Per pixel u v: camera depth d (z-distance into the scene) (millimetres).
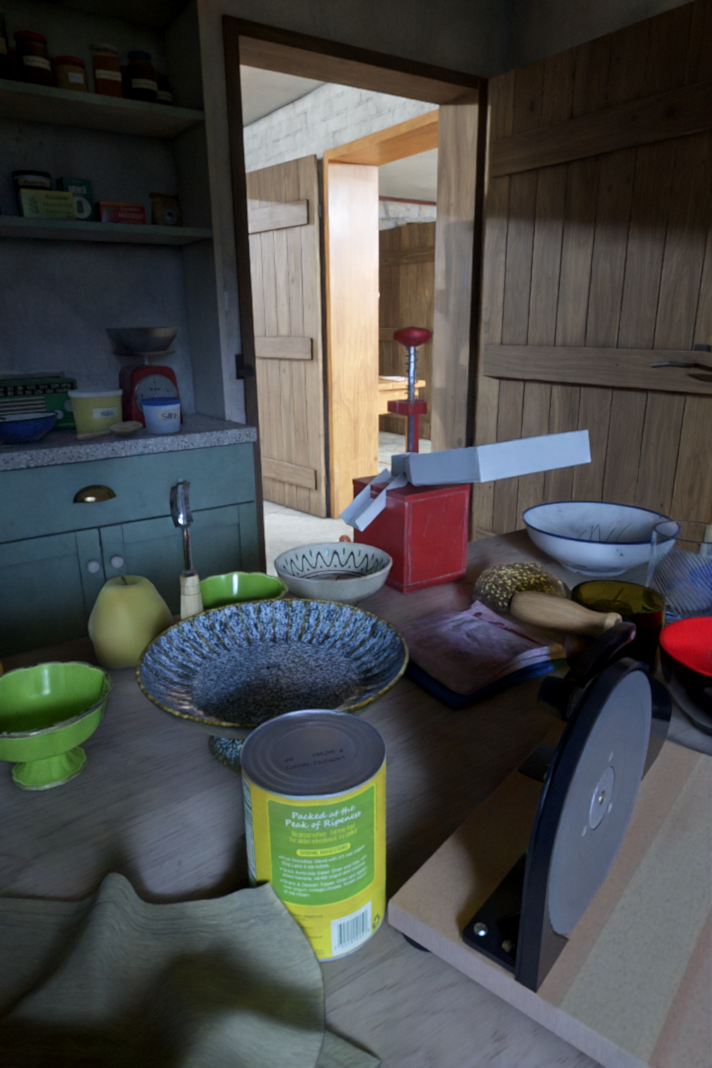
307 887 338
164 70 1917
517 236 2493
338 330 3851
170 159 1983
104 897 360
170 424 1805
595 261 2255
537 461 669
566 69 2214
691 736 538
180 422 1948
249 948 358
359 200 3727
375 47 2250
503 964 325
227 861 419
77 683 535
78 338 1960
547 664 635
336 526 4023
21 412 1799
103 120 1772
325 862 334
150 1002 327
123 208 1865
